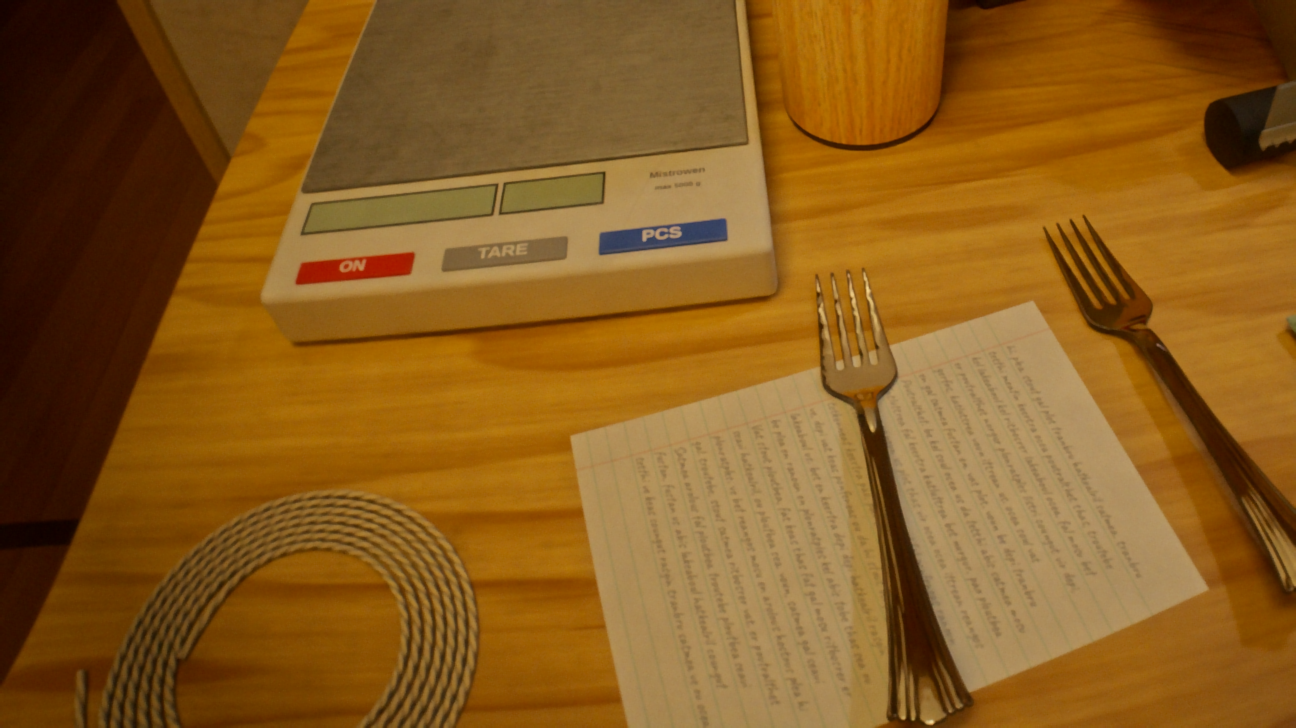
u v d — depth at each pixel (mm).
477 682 251
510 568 280
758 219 356
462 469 308
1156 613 267
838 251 386
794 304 365
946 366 341
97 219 1545
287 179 420
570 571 281
